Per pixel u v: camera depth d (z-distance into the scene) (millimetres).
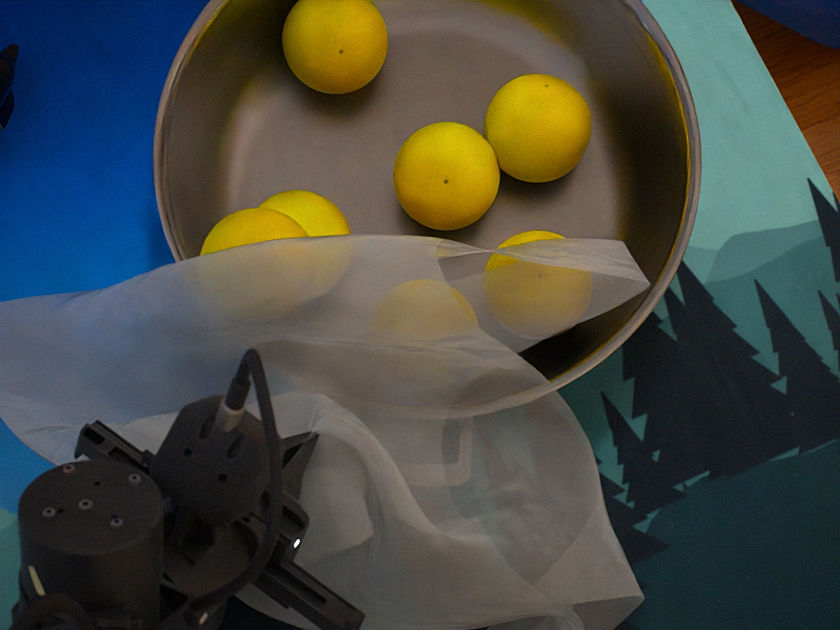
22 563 805
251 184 1131
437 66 1154
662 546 1080
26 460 1086
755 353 1113
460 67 1154
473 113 1146
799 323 1118
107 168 1135
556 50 1153
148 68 1153
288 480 943
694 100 1155
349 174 1134
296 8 1107
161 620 850
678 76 1077
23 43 1155
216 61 1108
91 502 803
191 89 1089
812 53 2058
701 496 1089
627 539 1081
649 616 1069
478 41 1159
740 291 1123
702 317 1118
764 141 1149
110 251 1121
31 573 797
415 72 1153
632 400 1103
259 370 802
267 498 913
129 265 1119
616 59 1127
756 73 1161
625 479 1090
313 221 1062
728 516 1086
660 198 1101
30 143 1138
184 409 840
